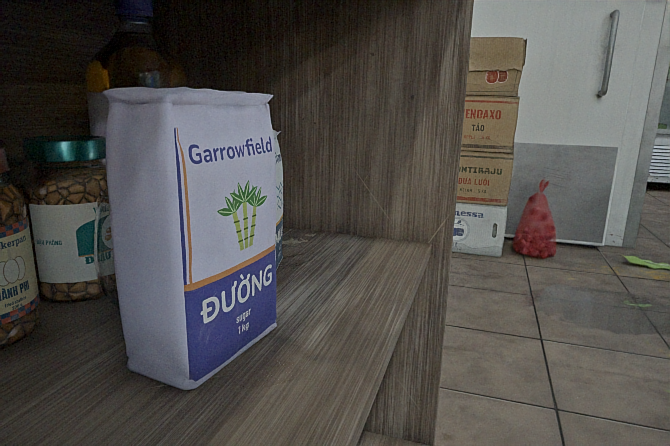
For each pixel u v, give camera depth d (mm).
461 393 987
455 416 914
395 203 626
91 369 321
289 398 295
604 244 2047
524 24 1872
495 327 1279
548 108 1915
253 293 339
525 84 1920
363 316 409
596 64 1831
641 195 1959
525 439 856
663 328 1296
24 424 267
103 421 271
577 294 1515
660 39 1817
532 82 1911
